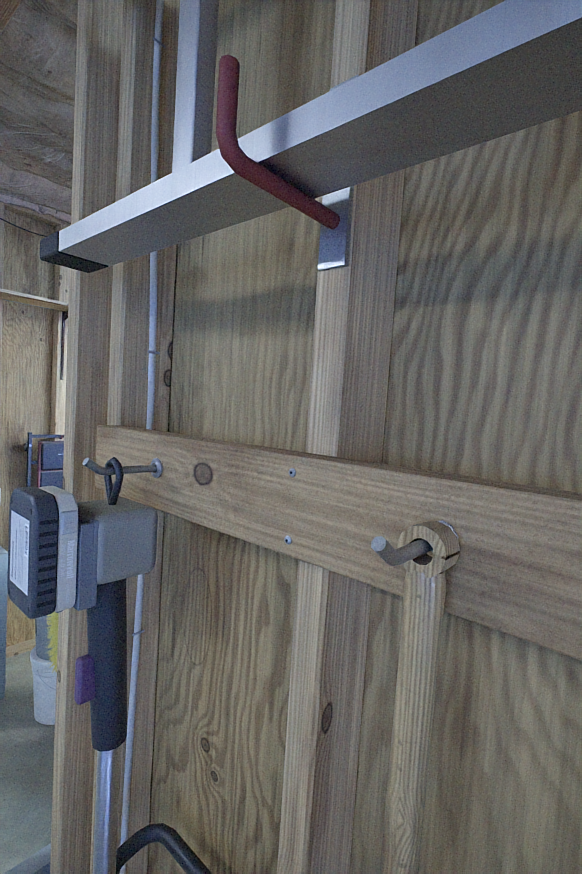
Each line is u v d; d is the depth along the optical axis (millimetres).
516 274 387
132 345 672
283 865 450
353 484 347
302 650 432
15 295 2725
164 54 669
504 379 394
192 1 402
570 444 362
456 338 422
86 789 850
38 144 2185
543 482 375
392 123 271
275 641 579
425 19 441
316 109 287
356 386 422
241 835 625
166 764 746
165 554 745
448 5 425
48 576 412
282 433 569
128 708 723
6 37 1486
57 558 418
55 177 2444
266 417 588
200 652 684
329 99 281
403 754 283
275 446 578
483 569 283
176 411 722
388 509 327
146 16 643
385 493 329
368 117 267
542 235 374
